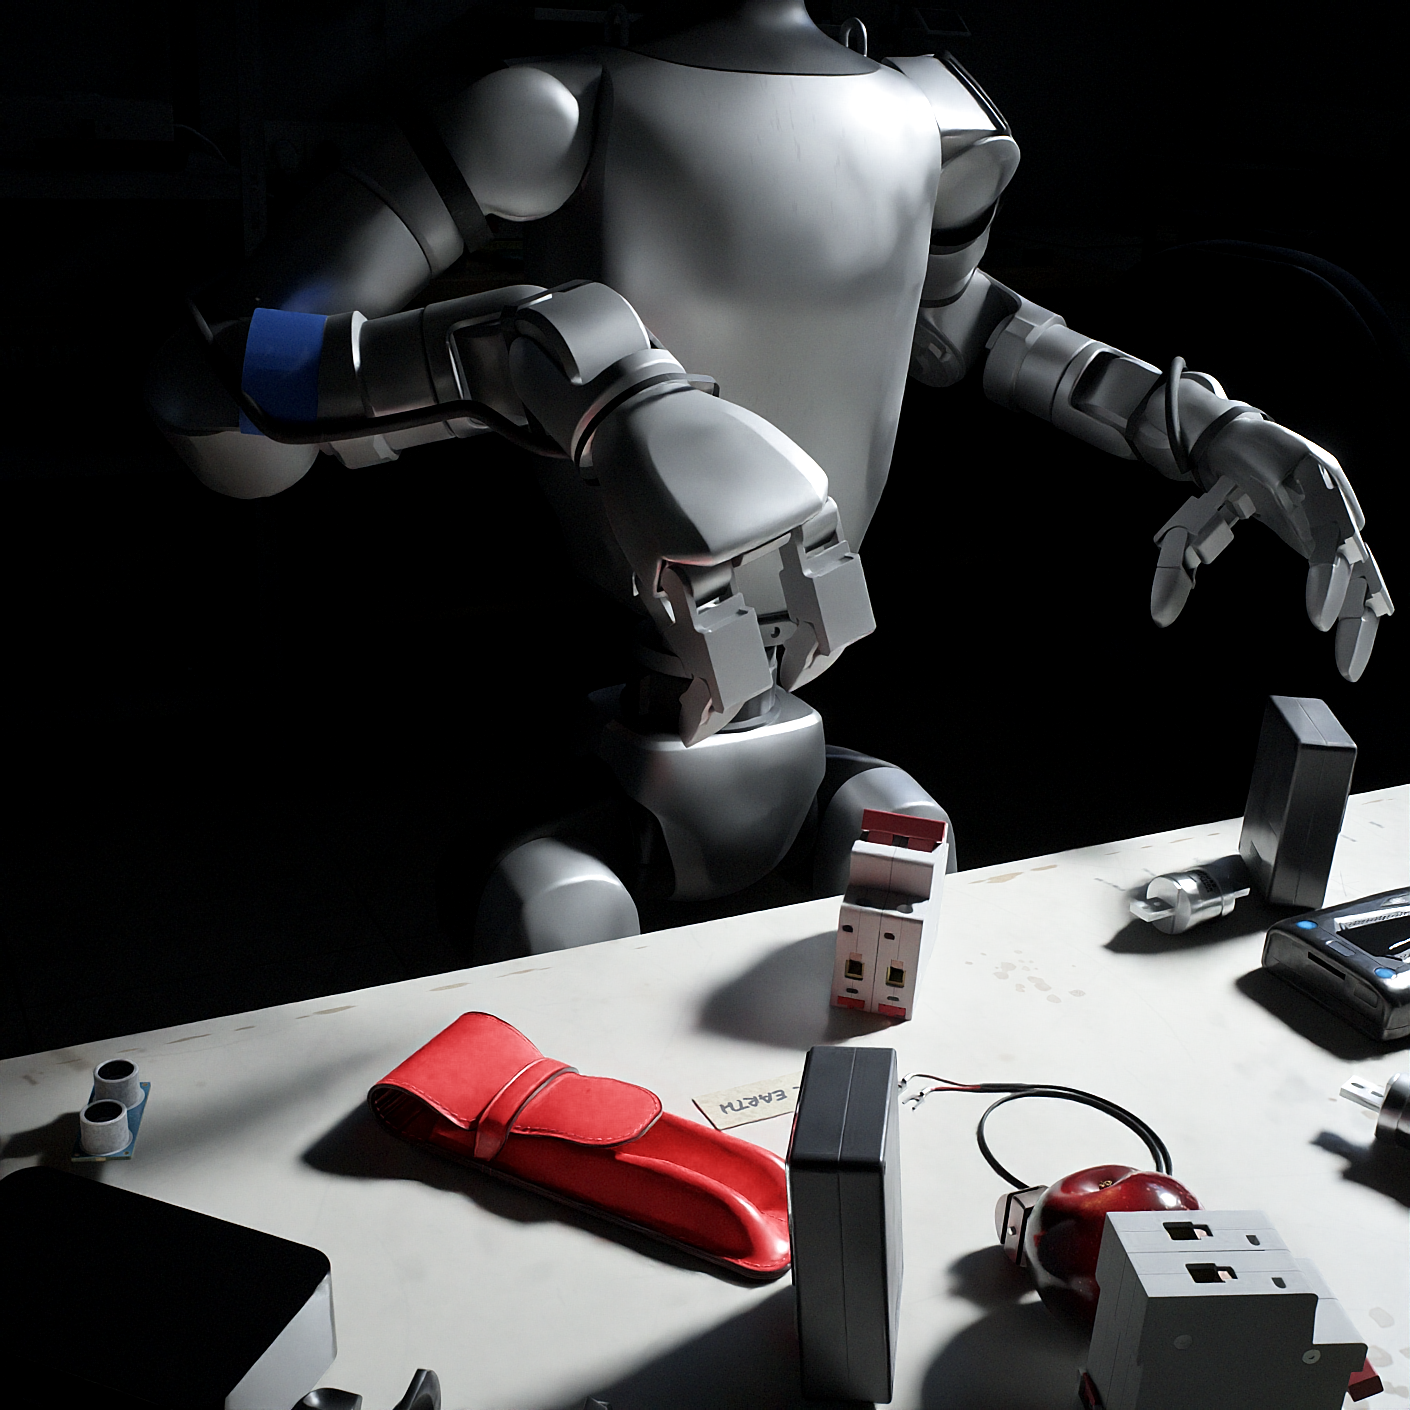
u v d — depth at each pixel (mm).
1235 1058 738
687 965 784
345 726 2671
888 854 748
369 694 2643
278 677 2698
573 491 934
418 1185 629
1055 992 780
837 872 1067
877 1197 506
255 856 2475
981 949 813
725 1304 580
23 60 2646
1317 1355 487
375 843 2534
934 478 3618
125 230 2800
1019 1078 715
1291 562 1777
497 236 2812
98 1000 2104
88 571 2851
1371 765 1858
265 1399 504
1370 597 972
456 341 764
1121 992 784
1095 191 3623
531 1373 546
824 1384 535
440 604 2803
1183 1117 695
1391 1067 738
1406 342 2467
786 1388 546
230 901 2349
